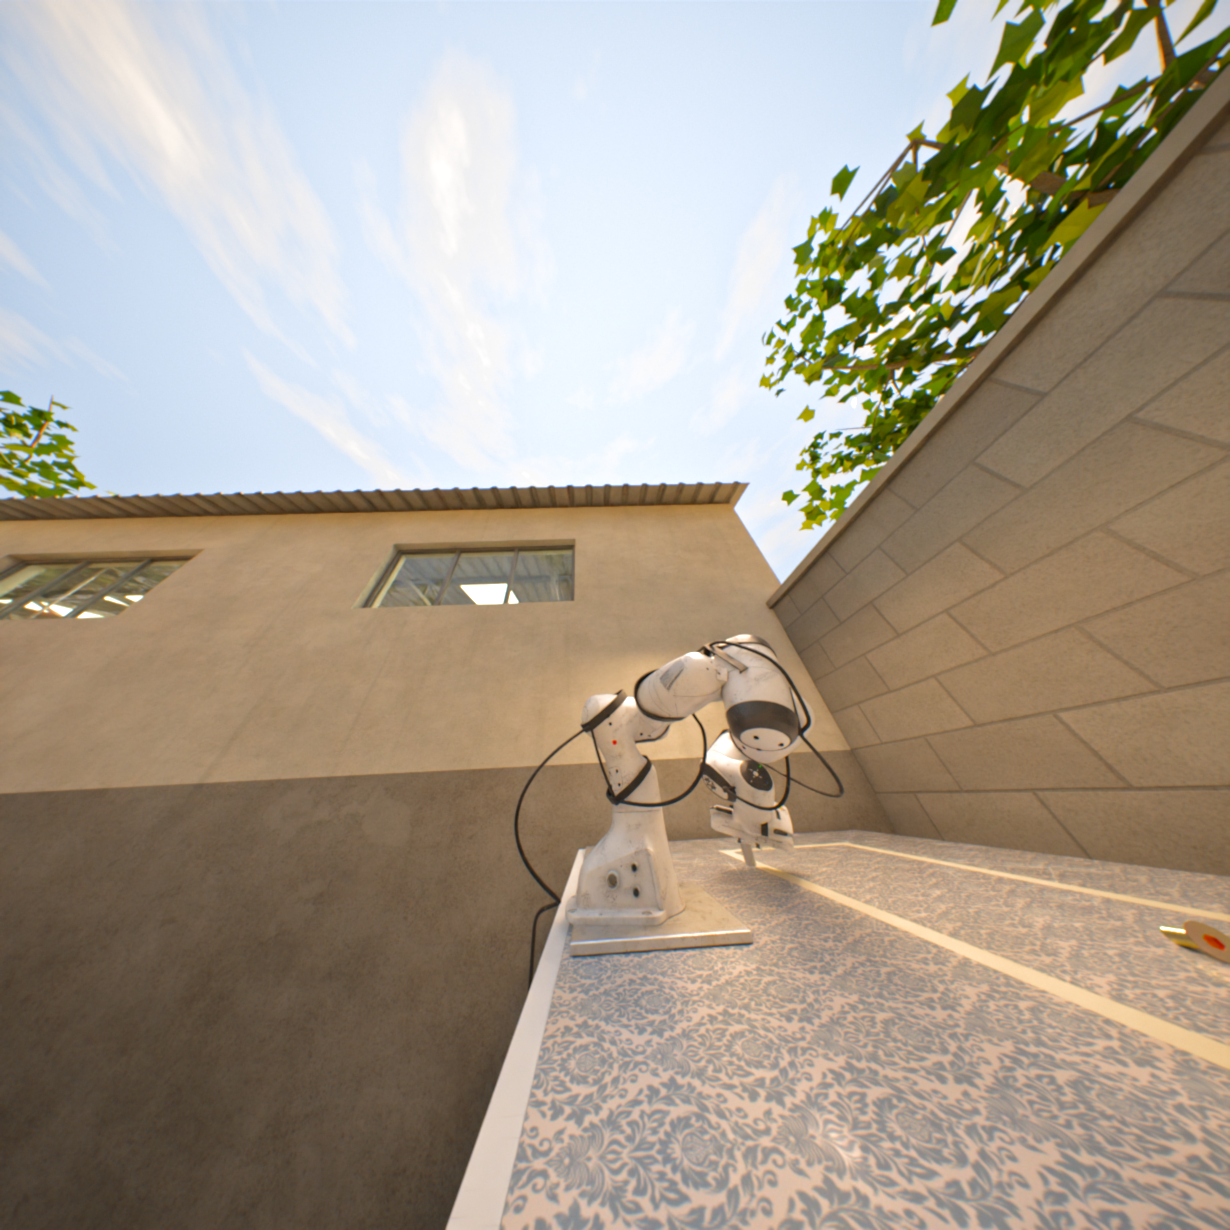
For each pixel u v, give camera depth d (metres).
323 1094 0.851
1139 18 2.330
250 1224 0.736
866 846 0.897
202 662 1.769
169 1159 0.789
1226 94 0.556
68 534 2.597
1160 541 0.648
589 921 0.421
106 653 1.808
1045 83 2.728
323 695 1.635
